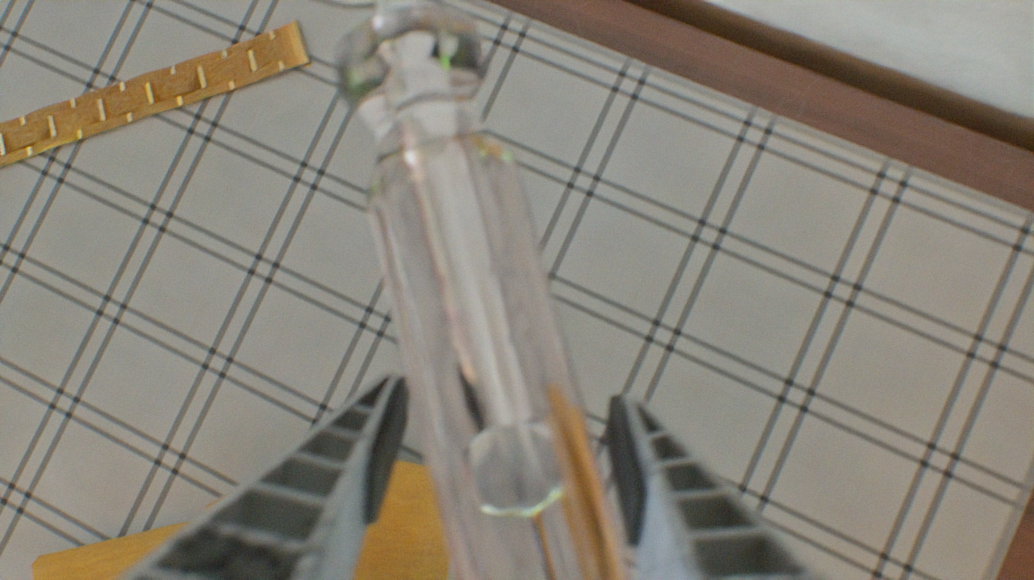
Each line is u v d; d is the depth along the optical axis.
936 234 0.281
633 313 0.292
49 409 0.317
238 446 0.305
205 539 0.085
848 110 0.292
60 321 0.321
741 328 0.286
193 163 0.322
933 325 0.278
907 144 0.287
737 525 0.101
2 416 0.320
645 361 0.289
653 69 0.302
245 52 0.323
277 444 0.303
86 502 0.310
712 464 0.282
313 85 0.320
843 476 0.276
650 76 0.302
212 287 0.315
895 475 0.274
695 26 0.330
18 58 0.339
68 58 0.336
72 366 0.318
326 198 0.313
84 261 0.323
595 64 0.305
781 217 0.289
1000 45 0.253
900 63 0.289
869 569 0.271
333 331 0.306
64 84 0.334
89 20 0.337
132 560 0.291
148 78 0.327
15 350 0.322
